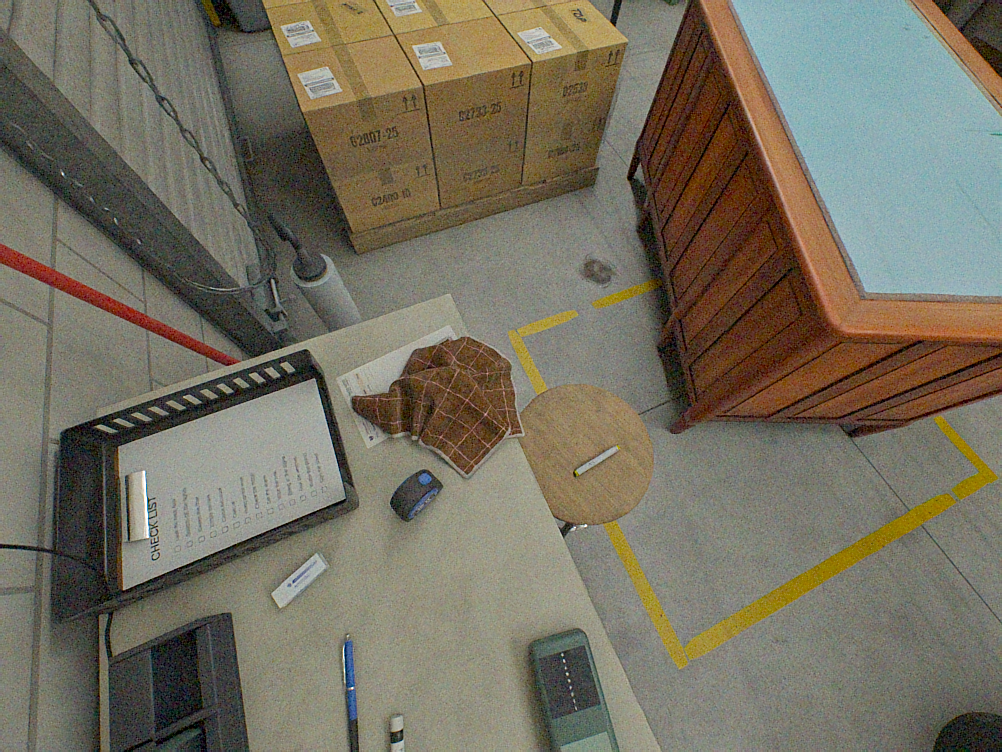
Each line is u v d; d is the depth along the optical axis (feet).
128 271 2.849
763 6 3.982
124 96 3.293
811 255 2.572
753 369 3.178
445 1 4.918
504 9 4.878
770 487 4.451
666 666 3.711
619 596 3.946
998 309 2.429
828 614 3.934
